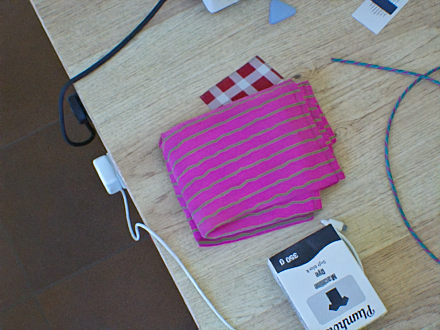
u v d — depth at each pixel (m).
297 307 1.097
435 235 1.157
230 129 1.177
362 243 1.157
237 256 1.158
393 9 1.256
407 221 1.161
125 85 1.237
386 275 1.143
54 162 2.003
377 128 1.205
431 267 1.145
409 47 1.240
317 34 1.251
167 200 1.184
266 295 1.141
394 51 1.239
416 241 1.156
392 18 1.255
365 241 1.158
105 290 1.909
